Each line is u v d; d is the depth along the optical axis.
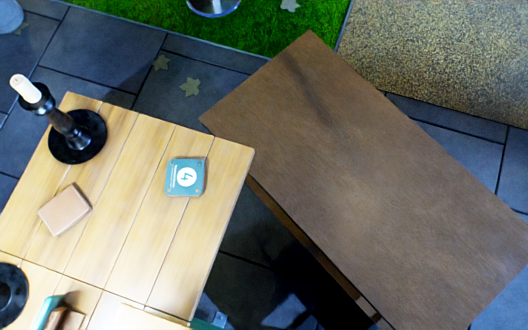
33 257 1.138
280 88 1.824
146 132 1.234
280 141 1.750
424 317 1.519
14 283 1.117
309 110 1.786
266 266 2.042
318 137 1.747
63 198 1.165
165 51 2.439
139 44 2.456
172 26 2.495
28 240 1.152
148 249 1.129
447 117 2.227
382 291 1.553
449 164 1.686
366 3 2.466
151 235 1.141
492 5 2.421
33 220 1.169
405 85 2.295
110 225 1.154
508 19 2.388
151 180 1.190
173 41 2.451
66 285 1.111
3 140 2.311
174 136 1.226
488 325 1.914
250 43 2.427
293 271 2.027
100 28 2.502
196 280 1.099
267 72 1.851
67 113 1.253
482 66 2.307
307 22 2.450
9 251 1.146
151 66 2.413
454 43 2.358
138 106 2.334
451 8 2.428
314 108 1.788
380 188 1.670
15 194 1.195
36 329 0.904
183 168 1.177
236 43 2.431
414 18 2.420
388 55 2.356
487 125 2.204
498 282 1.543
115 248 1.134
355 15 2.445
